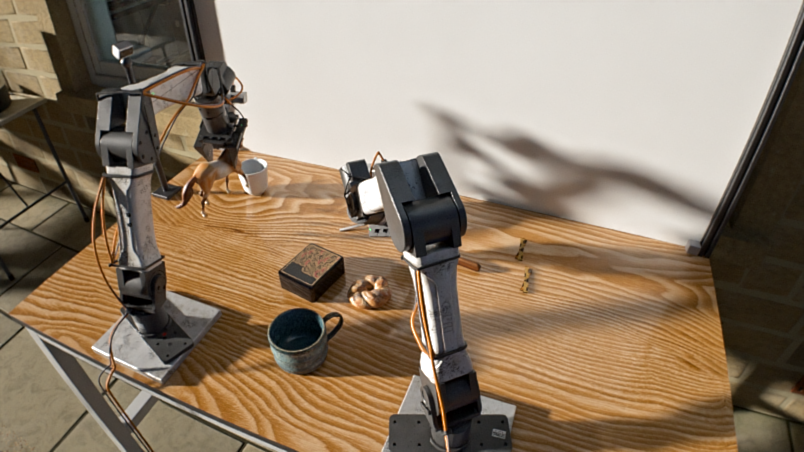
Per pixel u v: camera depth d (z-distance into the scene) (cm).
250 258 113.0
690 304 102.3
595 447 77.1
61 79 198.4
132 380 87.5
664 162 107.4
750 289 135.4
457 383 69.1
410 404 82.0
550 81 106.3
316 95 131.0
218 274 108.7
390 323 98.3
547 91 107.9
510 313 100.6
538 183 123.0
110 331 92.6
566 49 100.7
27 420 155.8
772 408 158.2
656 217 116.3
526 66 106.2
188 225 122.6
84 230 241.6
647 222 118.0
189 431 157.4
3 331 186.8
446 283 64.1
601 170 114.5
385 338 95.3
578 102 106.8
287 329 92.6
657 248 117.2
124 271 85.0
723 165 102.3
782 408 156.5
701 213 111.1
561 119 110.7
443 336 65.8
